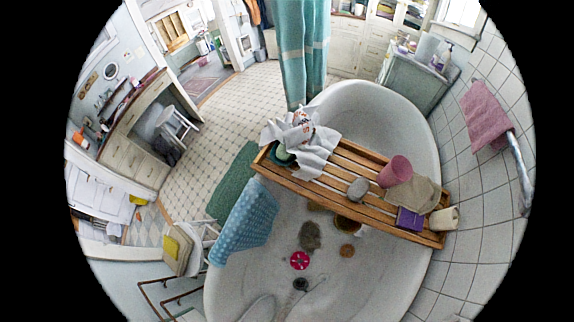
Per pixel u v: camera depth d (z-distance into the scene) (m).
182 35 2.145
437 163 0.402
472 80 0.178
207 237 0.807
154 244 0.699
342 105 0.745
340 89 0.647
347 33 1.090
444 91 0.436
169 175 1.074
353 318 0.280
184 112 1.358
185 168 1.105
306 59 0.495
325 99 0.601
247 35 1.508
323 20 0.362
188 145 1.243
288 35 0.355
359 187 0.344
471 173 0.222
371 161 0.412
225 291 0.289
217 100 1.580
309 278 0.559
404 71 0.530
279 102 1.431
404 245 0.380
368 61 1.275
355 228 0.587
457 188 0.278
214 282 0.260
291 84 0.545
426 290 0.176
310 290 0.520
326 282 0.538
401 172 0.326
